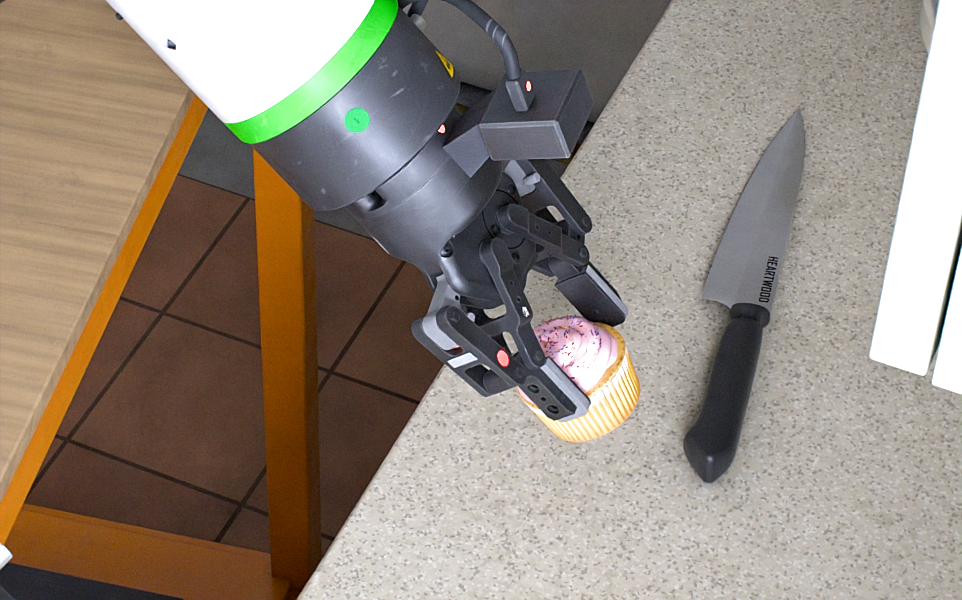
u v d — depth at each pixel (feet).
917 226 2.385
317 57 3.959
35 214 4.966
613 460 4.672
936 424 4.752
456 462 4.661
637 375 4.824
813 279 5.017
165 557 7.634
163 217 9.380
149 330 8.972
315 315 6.926
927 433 4.736
